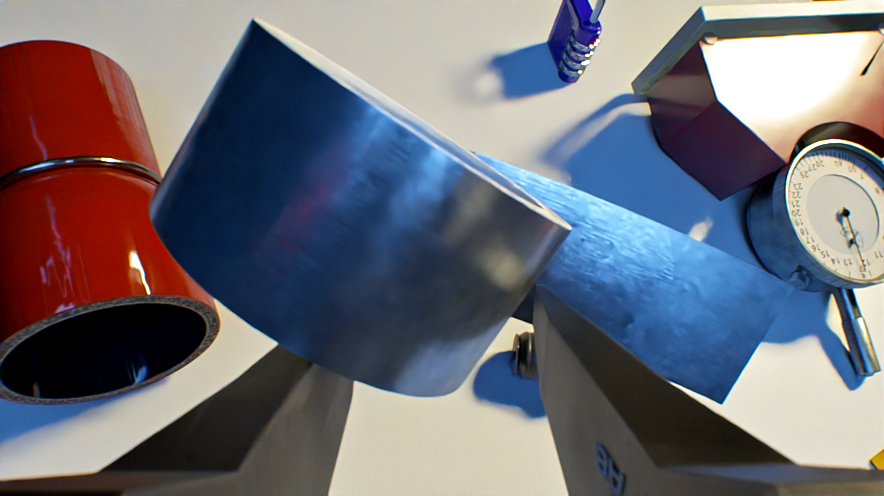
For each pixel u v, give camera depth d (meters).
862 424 0.355
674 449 0.074
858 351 0.363
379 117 0.084
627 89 0.447
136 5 0.417
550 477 0.317
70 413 0.298
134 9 0.415
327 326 0.090
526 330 0.352
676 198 0.409
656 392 0.086
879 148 0.377
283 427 0.085
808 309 0.385
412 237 0.088
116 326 0.312
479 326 0.103
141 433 0.299
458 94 0.422
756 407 0.351
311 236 0.087
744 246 0.400
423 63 0.430
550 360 0.111
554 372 0.109
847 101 0.373
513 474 0.315
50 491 0.051
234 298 0.090
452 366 0.104
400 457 0.311
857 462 0.344
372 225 0.087
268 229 0.088
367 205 0.086
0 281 0.233
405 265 0.089
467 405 0.328
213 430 0.079
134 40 0.403
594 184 0.404
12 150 0.263
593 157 0.414
